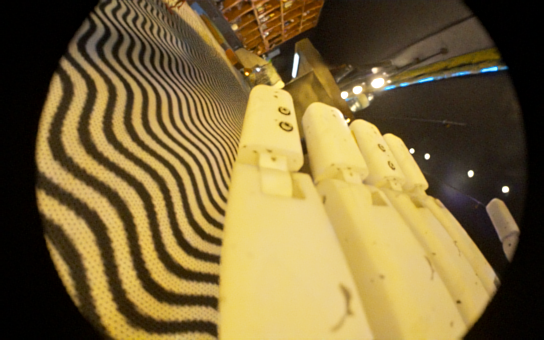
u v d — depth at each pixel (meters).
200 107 0.160
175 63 0.144
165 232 0.062
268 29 2.847
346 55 4.207
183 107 0.128
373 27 2.399
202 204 0.097
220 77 0.304
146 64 0.094
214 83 0.246
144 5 0.109
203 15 0.473
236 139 0.216
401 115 3.477
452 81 1.524
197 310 0.051
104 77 0.053
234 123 0.242
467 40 0.790
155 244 0.054
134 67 0.080
